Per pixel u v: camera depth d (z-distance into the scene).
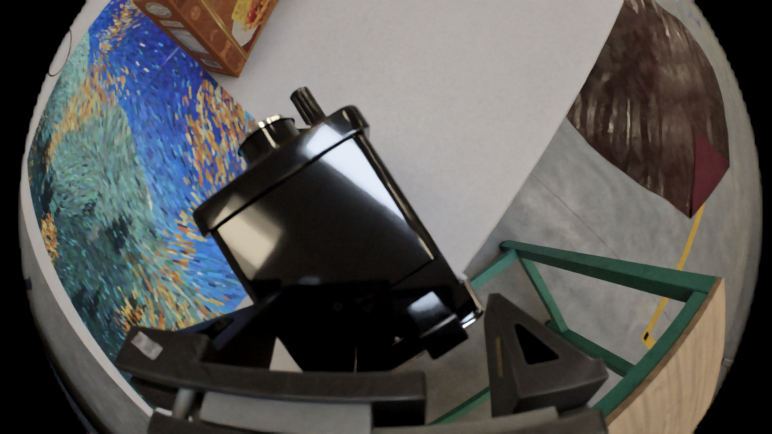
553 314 0.958
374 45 0.256
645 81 1.129
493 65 0.262
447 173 0.260
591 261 0.586
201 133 0.247
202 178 0.247
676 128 1.144
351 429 0.060
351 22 0.254
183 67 0.244
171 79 0.244
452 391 1.076
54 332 0.944
